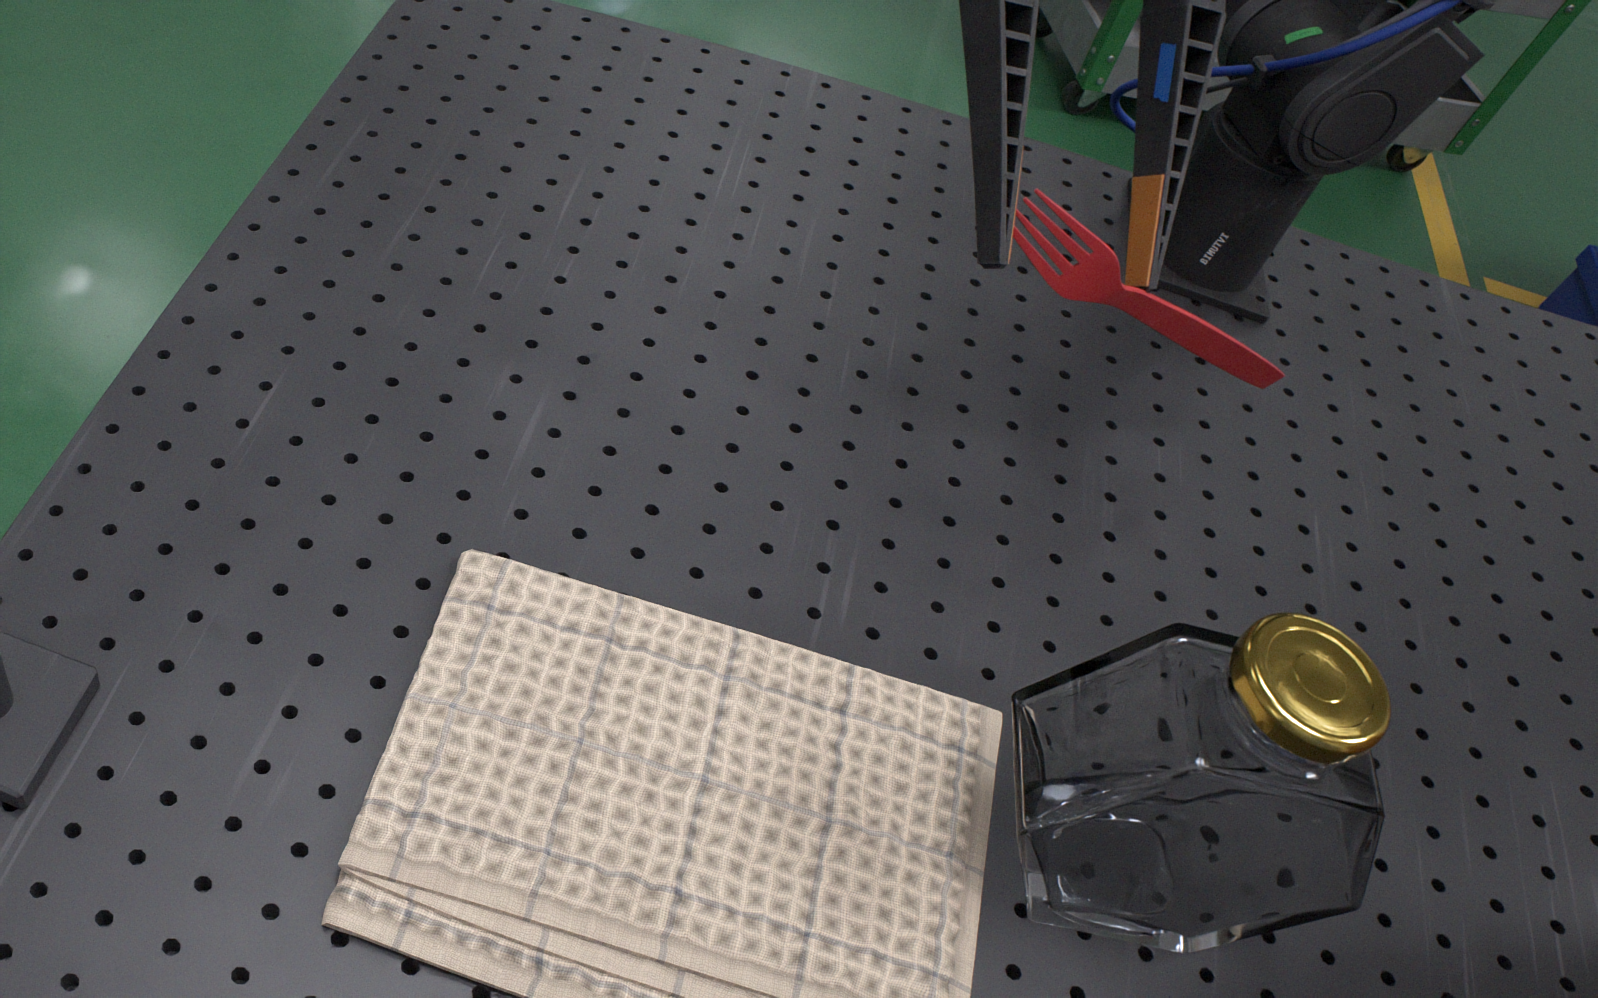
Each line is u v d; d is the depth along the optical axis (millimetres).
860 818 462
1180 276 656
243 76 1964
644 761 477
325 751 491
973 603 532
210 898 457
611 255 658
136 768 487
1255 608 531
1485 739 490
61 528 552
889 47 2072
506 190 688
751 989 426
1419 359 632
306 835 471
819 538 552
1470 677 509
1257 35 577
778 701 492
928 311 639
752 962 431
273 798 480
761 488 568
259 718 500
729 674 499
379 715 501
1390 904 447
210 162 1834
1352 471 582
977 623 526
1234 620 528
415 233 665
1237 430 596
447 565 542
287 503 560
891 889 446
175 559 543
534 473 577
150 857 466
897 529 555
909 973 427
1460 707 500
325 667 513
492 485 567
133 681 509
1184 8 462
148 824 473
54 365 1594
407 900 451
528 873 451
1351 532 558
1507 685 507
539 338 621
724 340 623
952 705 490
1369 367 627
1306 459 586
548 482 568
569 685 496
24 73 1972
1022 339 629
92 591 533
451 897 448
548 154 707
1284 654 355
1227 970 434
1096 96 1941
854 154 718
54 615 526
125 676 510
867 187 699
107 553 545
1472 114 1796
